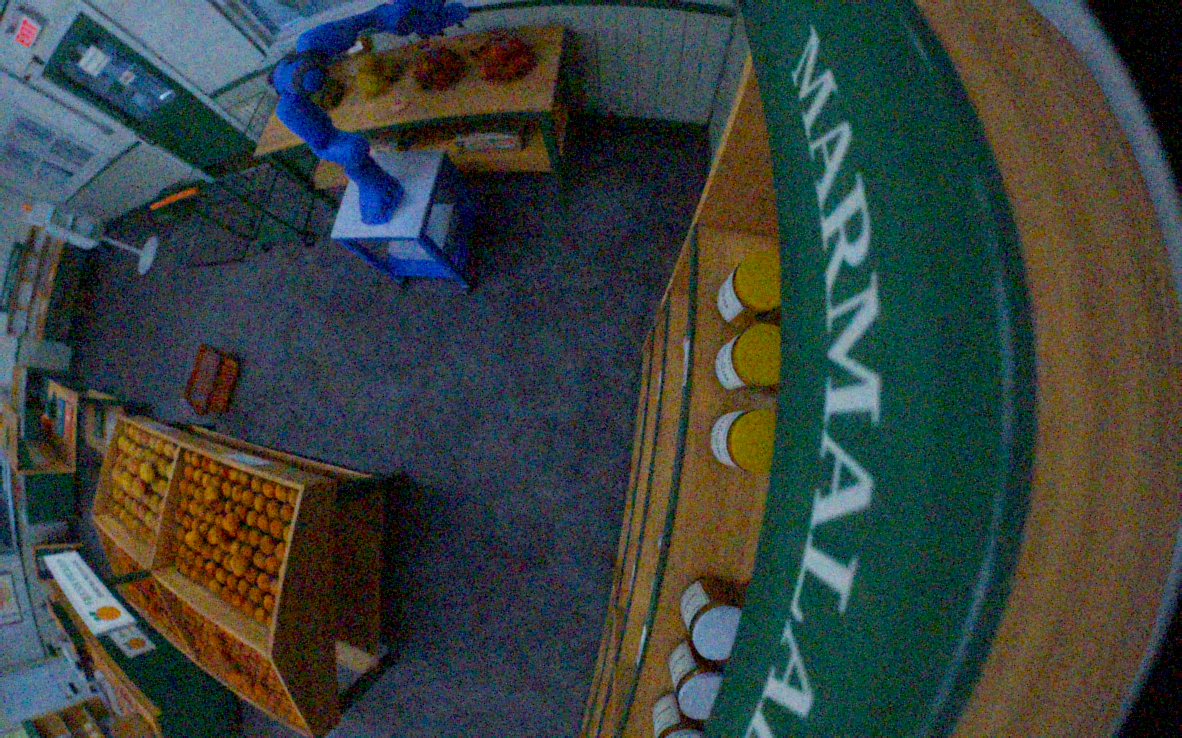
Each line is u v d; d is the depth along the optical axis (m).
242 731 2.161
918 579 0.076
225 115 1.770
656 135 1.957
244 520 1.297
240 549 1.259
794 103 0.173
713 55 1.313
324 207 2.291
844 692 0.090
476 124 1.675
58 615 1.485
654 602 0.571
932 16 0.057
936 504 0.076
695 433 0.586
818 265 0.168
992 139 0.054
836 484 0.137
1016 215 0.053
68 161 1.655
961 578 0.059
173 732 1.418
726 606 0.448
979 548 0.055
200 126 1.840
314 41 0.728
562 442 1.917
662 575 0.574
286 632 1.115
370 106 1.380
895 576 0.087
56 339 2.433
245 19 1.096
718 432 0.529
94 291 3.033
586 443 1.898
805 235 0.182
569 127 1.910
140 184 2.361
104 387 2.766
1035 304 0.051
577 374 1.930
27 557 2.017
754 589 0.200
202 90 1.484
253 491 1.322
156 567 1.203
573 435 1.911
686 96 1.631
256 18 1.129
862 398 0.126
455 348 2.043
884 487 0.104
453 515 1.977
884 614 0.086
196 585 1.242
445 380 2.039
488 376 2.002
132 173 2.142
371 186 1.313
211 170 2.427
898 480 0.097
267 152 1.491
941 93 0.059
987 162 0.055
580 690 1.792
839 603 0.114
